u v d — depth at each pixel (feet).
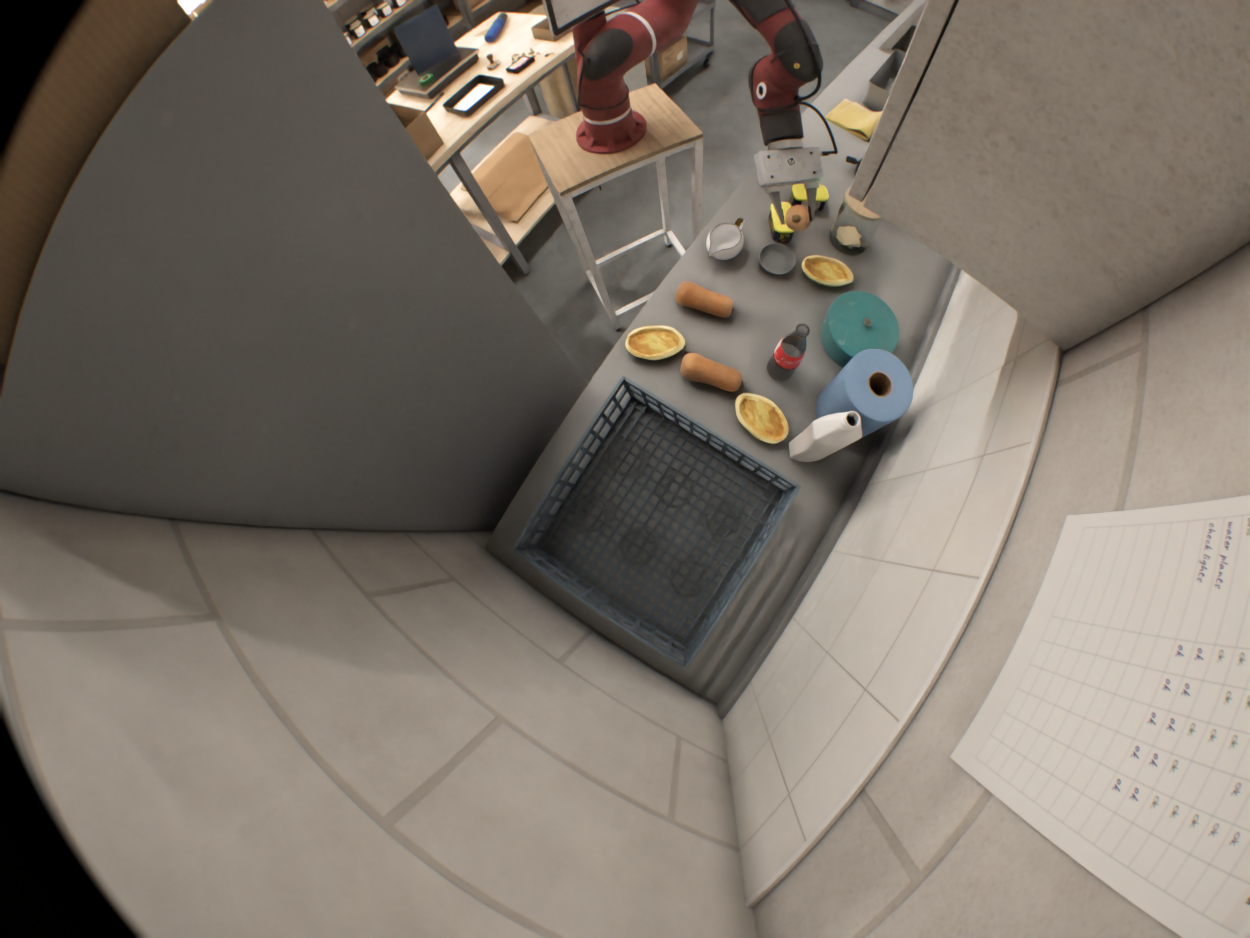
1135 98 0.418
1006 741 0.643
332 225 0.921
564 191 3.339
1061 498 0.939
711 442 2.932
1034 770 0.521
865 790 0.946
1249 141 0.234
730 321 3.160
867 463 2.848
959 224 1.112
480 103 3.691
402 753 0.814
